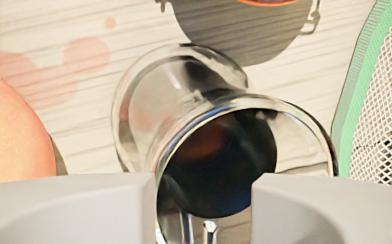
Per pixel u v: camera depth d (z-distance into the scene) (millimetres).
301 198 63
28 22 269
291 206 65
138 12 281
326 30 309
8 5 265
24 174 220
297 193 67
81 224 65
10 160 216
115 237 73
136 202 77
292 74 312
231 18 294
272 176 93
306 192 68
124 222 74
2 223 51
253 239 78
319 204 59
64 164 295
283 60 308
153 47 288
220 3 290
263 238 74
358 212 55
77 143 293
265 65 306
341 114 317
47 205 59
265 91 311
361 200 62
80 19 275
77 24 275
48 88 281
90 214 67
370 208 57
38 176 227
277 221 69
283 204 67
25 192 66
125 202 74
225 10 291
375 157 341
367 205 59
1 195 63
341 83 321
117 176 92
